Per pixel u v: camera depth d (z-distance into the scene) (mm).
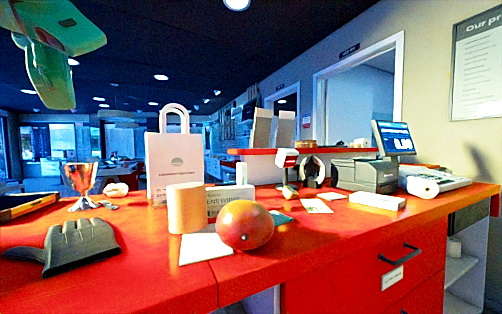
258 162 874
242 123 4028
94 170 555
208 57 2695
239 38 2236
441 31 1319
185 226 377
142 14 1823
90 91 4219
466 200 649
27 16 232
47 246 318
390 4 1598
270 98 3364
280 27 2039
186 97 4786
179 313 223
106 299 218
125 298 220
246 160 845
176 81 3643
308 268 317
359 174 700
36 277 257
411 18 1471
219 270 269
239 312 435
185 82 3703
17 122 6634
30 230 408
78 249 306
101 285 241
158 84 3803
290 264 298
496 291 1143
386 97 3293
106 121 6938
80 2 1667
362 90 2687
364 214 486
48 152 6729
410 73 1490
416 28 1445
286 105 5796
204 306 236
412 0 1460
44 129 6670
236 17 1877
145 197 678
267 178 901
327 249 336
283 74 3003
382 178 662
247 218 295
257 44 2369
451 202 589
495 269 1144
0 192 1498
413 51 1467
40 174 6832
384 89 3253
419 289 529
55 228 388
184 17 1870
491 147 1139
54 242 330
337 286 363
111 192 666
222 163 4548
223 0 1651
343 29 2009
